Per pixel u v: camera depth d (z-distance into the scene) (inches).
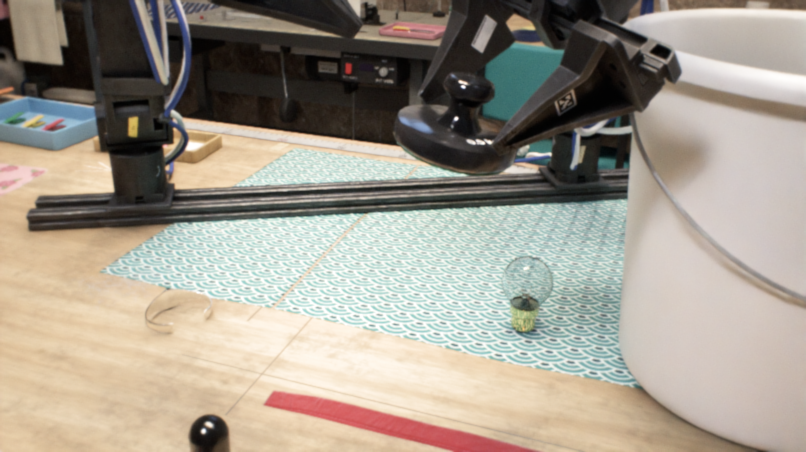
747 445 21.23
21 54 104.71
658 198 20.70
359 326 26.98
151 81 30.54
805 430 20.26
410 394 23.47
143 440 21.28
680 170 19.60
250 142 45.84
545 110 16.38
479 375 24.46
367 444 21.33
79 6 130.17
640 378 23.37
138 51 30.35
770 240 18.29
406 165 42.61
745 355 19.93
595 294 29.49
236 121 128.50
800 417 20.10
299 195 35.96
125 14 29.40
